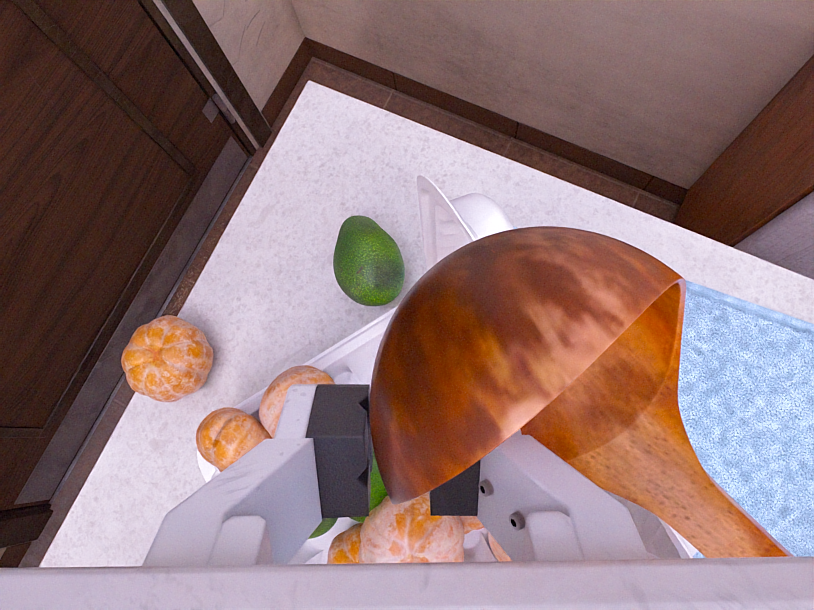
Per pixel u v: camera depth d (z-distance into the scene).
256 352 0.507
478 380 0.075
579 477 0.084
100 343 1.283
